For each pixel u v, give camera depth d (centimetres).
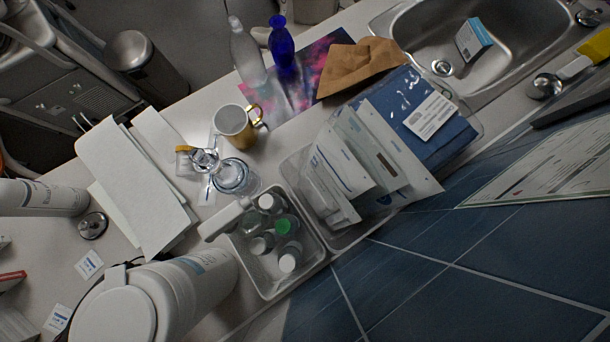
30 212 40.8
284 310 35.5
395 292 19.5
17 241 48.7
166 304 23.6
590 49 56.0
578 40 59.6
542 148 28.5
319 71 59.0
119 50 116.2
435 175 50.7
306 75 58.8
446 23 83.7
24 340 41.4
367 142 30.9
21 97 100.6
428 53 81.5
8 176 145.2
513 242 15.8
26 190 39.5
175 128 55.4
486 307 12.3
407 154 28.6
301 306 32.0
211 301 33.4
